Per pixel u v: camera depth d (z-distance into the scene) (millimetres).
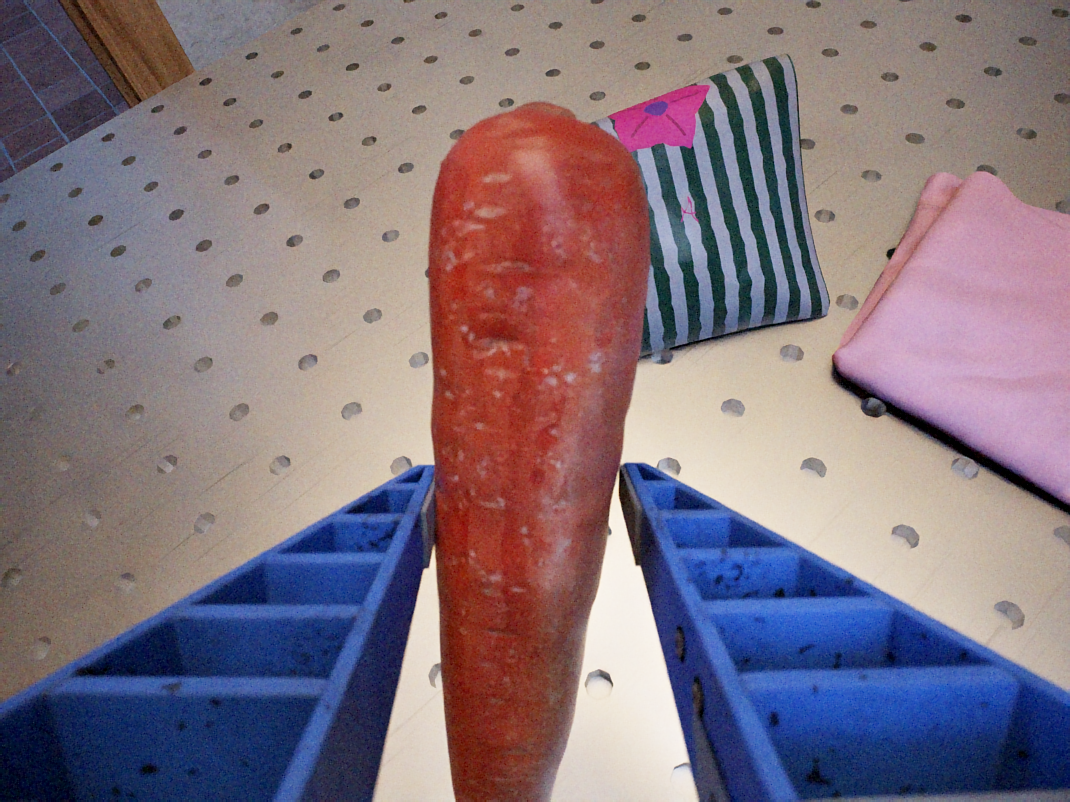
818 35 543
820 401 368
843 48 530
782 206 376
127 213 540
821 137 479
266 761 75
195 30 840
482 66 582
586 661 313
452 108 555
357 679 77
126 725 73
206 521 389
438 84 576
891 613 87
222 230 512
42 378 456
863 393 367
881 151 463
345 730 71
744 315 385
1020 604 300
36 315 491
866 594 91
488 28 613
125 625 353
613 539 343
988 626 297
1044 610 297
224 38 867
